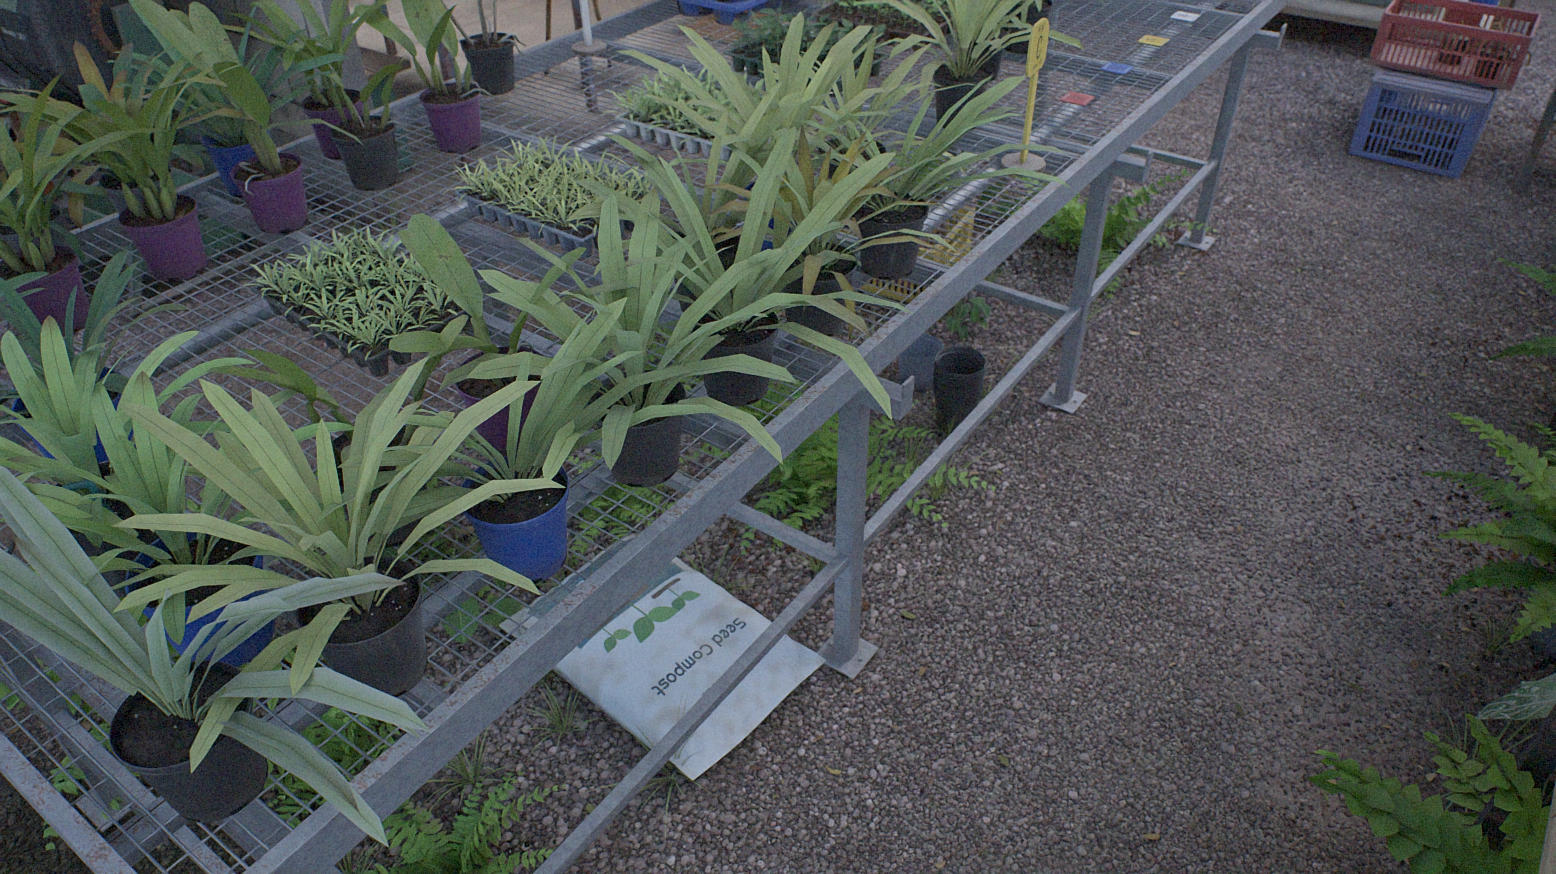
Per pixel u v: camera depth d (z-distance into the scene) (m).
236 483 1.085
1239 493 2.639
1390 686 2.168
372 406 1.242
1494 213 3.775
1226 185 3.977
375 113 2.510
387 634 1.117
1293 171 4.061
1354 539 2.506
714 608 2.216
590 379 1.242
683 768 1.983
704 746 2.016
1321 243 3.623
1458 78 3.939
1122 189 3.960
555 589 2.285
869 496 2.652
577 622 1.293
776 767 2.047
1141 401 2.941
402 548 1.129
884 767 2.047
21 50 3.061
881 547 2.514
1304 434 2.816
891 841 1.925
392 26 2.254
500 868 1.800
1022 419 2.880
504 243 2.212
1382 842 1.901
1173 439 2.807
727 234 1.589
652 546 1.371
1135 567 2.448
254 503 1.089
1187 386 2.992
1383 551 2.471
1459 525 2.529
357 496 1.054
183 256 1.908
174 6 3.183
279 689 0.927
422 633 1.191
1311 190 3.930
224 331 1.916
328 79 2.107
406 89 4.879
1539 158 4.137
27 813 1.990
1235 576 2.420
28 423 1.153
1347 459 2.731
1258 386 2.987
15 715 2.168
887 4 2.840
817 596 1.996
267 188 1.995
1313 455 2.745
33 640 1.386
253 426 1.073
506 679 1.217
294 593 0.893
